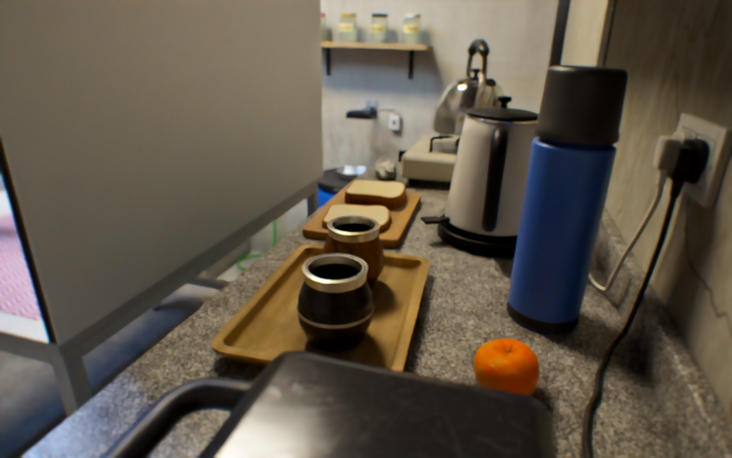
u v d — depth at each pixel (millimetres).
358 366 306
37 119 642
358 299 471
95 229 764
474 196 740
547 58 2026
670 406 406
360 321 474
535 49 2026
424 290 637
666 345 433
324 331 468
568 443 393
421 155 1081
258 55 1180
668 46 590
